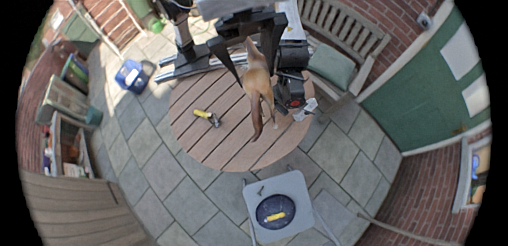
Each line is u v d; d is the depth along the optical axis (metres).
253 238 0.648
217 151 0.578
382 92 1.017
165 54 1.686
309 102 0.425
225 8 0.100
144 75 1.438
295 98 0.332
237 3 0.099
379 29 0.604
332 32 0.943
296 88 0.318
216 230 1.113
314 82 0.972
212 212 1.159
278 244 1.060
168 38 1.791
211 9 0.097
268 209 0.653
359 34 0.813
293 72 0.336
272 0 0.104
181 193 1.208
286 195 0.756
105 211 0.780
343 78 0.883
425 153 0.798
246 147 0.578
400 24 0.451
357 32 0.772
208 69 0.675
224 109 0.624
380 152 1.224
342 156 1.243
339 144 1.275
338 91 0.948
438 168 0.526
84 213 0.510
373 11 0.558
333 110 1.037
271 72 0.246
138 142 1.356
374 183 1.144
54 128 0.544
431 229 0.287
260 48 0.654
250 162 0.562
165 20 1.989
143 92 1.531
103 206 0.797
